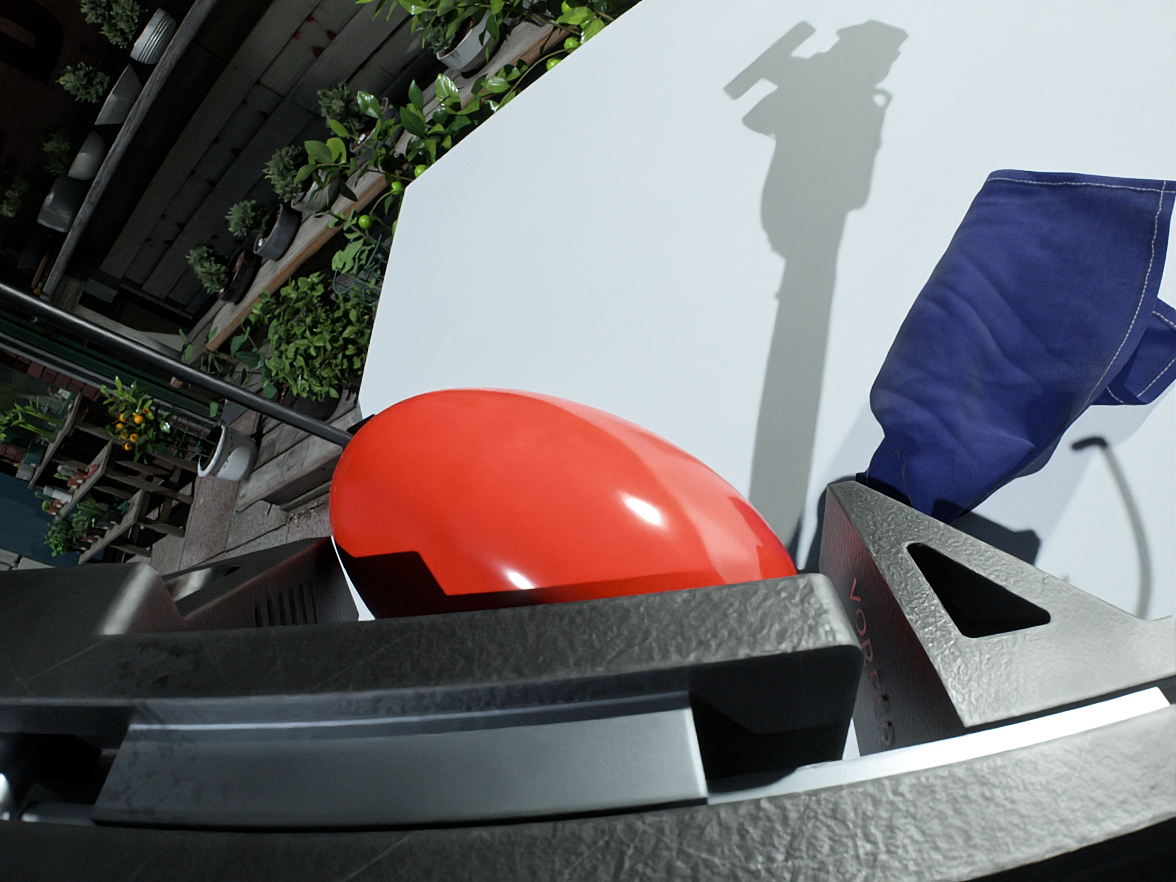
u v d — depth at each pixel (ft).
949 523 1.118
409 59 5.727
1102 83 1.220
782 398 1.516
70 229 6.277
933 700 0.242
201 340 7.915
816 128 1.725
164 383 12.159
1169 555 0.917
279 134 6.318
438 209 3.109
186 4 5.050
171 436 7.934
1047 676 0.229
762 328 1.621
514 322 2.336
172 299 9.165
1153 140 1.117
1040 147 1.282
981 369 1.175
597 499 0.298
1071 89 1.267
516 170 2.735
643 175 2.150
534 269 2.372
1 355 10.399
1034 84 1.331
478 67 4.901
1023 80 1.353
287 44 5.537
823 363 1.475
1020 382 1.154
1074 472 1.060
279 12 5.197
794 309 1.577
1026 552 1.072
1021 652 0.240
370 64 5.758
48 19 4.917
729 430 1.582
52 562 13.839
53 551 13.515
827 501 0.350
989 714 0.220
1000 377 1.177
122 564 0.194
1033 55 1.353
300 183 6.235
